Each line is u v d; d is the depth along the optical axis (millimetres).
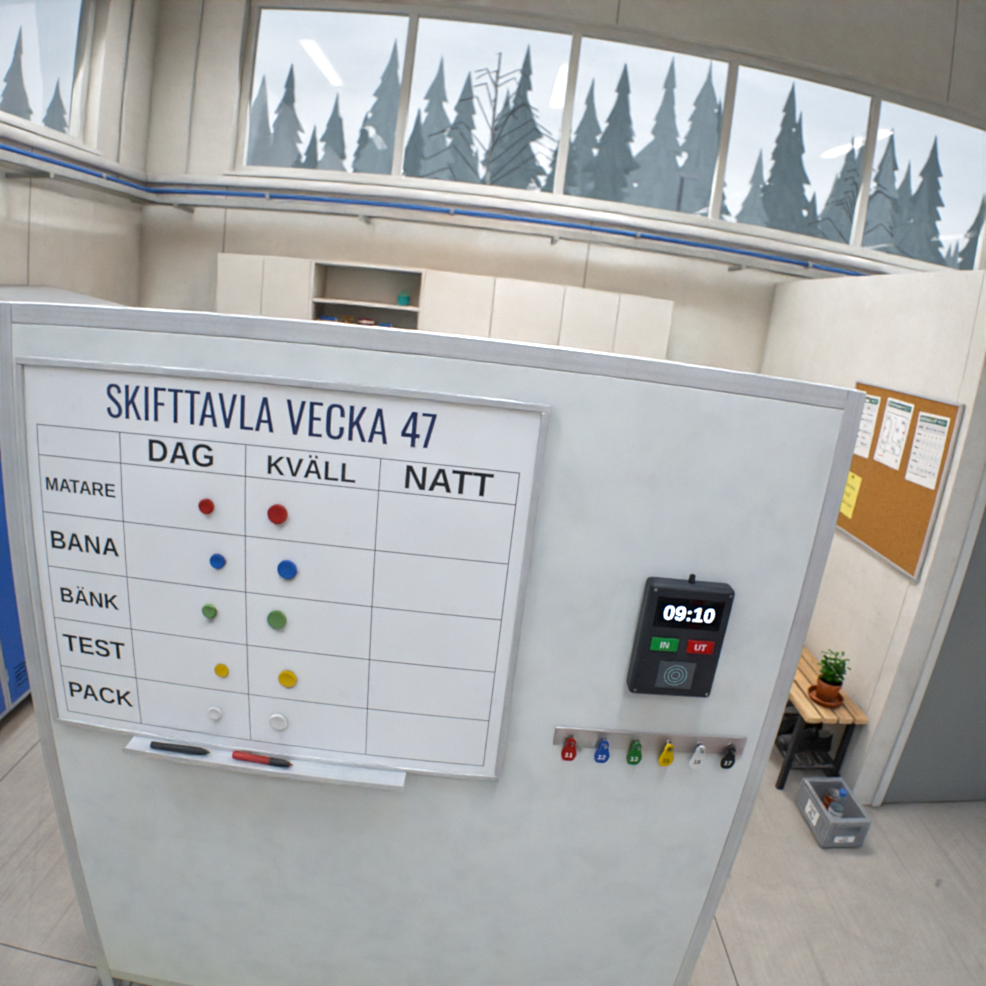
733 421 1183
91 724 1316
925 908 2222
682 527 1237
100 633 1259
